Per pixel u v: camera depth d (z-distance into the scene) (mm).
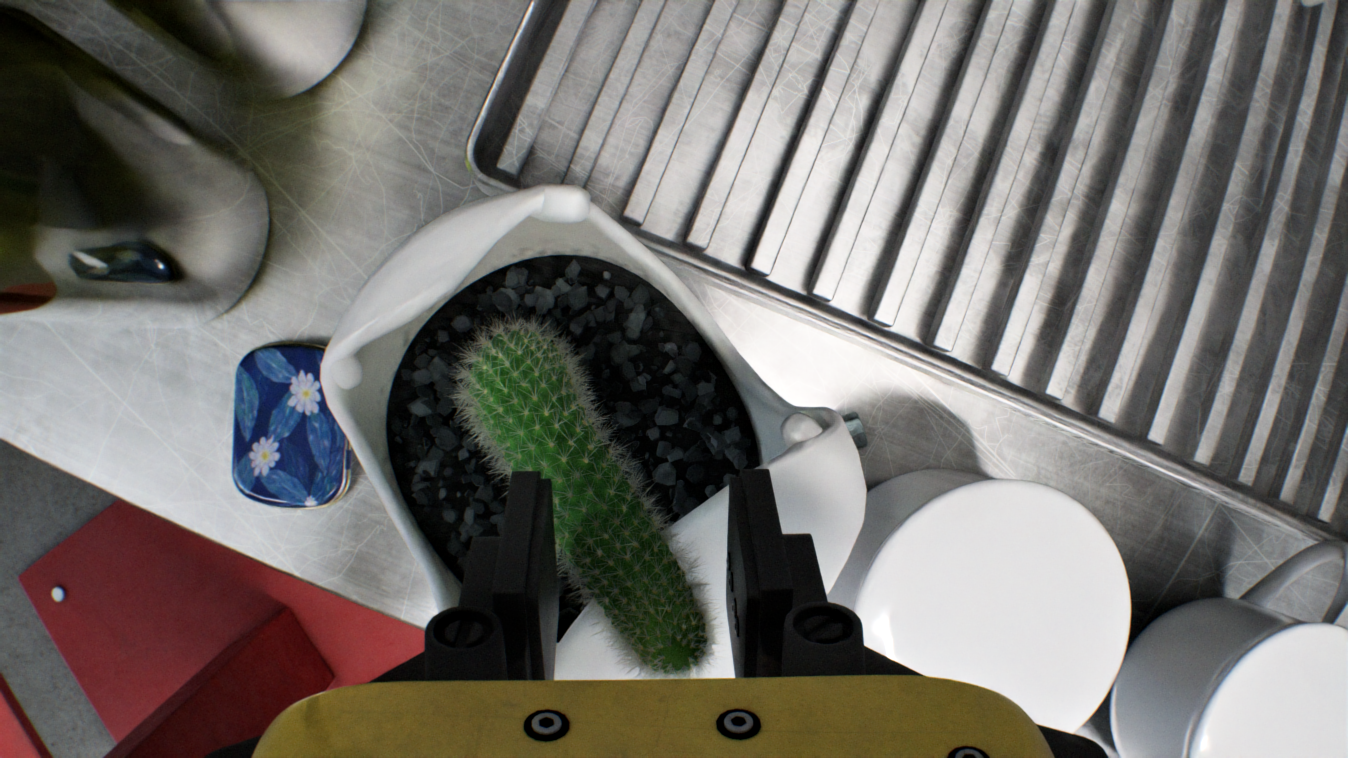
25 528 1168
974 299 427
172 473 394
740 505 199
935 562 346
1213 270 424
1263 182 447
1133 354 420
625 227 402
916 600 346
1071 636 356
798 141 394
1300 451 437
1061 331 420
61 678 1186
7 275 375
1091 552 355
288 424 386
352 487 407
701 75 386
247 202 393
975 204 425
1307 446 437
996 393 402
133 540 1186
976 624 350
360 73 398
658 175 386
